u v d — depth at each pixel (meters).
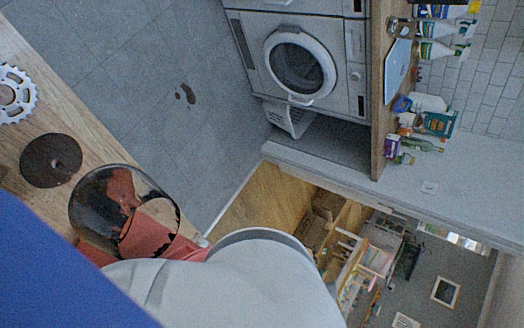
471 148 2.038
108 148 0.483
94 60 1.312
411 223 6.746
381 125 1.714
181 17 1.580
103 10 1.278
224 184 2.306
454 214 1.800
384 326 5.750
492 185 1.857
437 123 2.048
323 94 1.754
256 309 0.108
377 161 1.903
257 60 1.931
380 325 5.777
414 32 1.321
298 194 3.422
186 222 0.683
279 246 0.167
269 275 0.130
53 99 0.401
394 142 1.846
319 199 3.773
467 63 1.778
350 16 1.351
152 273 0.127
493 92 1.817
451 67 1.849
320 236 3.839
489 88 1.813
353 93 1.676
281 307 0.109
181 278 0.124
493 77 1.755
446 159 2.041
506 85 1.747
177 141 1.819
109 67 1.371
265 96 2.148
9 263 0.058
